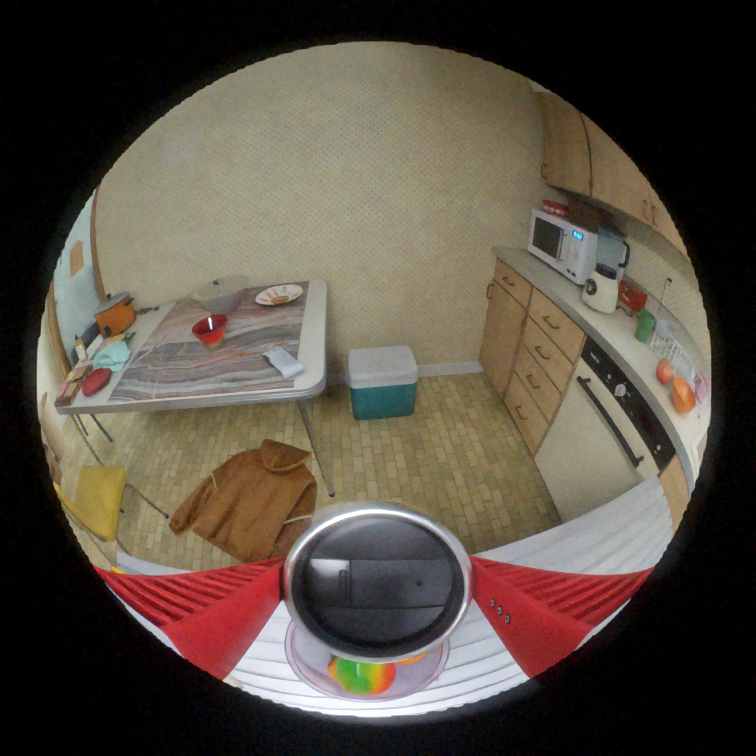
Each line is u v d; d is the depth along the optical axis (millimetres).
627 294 1112
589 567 408
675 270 791
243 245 1498
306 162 1271
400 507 122
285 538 1273
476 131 1204
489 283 1805
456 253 1671
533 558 446
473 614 381
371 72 940
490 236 1614
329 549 130
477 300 1873
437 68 910
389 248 1622
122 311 1300
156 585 61
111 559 965
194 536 1247
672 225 490
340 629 115
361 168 1327
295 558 114
